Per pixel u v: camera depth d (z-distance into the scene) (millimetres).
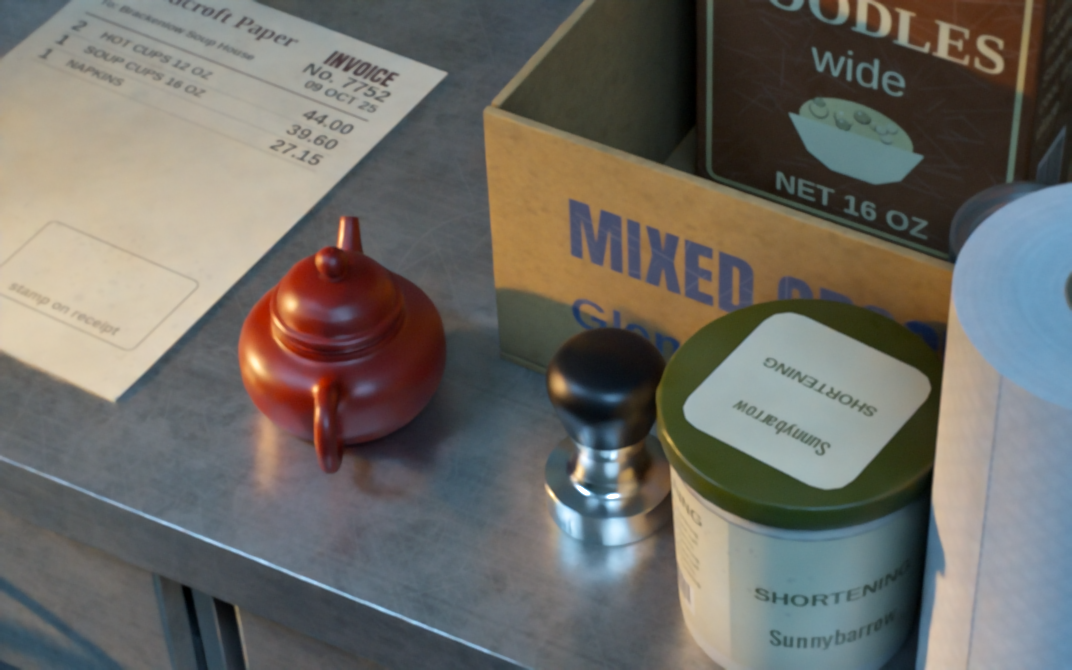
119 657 1310
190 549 1188
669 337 1177
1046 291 936
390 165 1355
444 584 1153
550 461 1179
